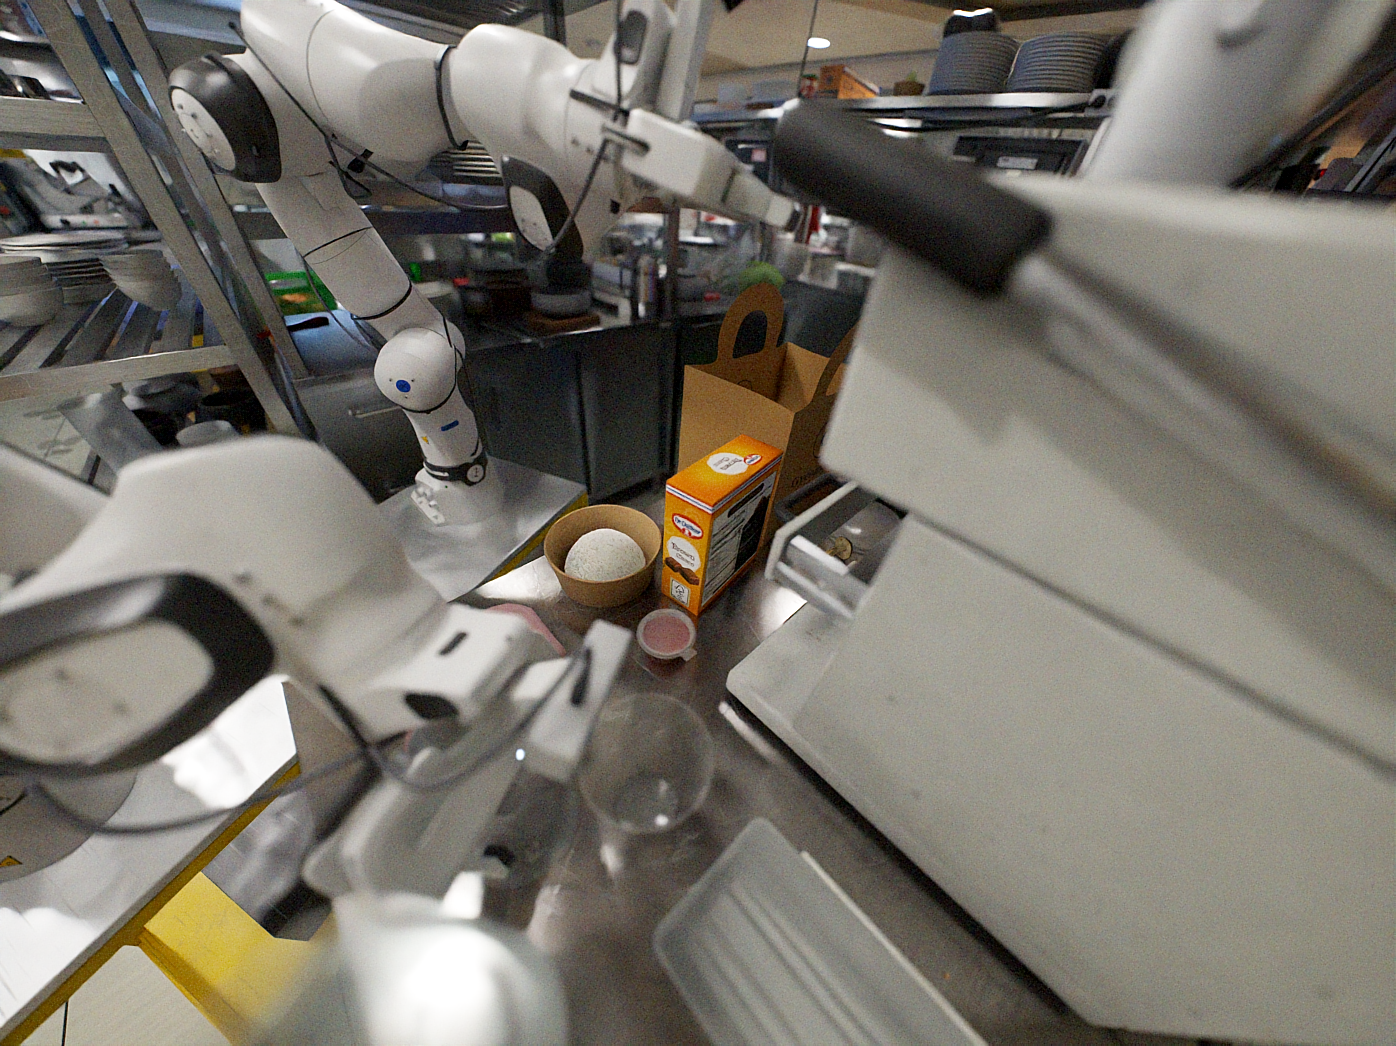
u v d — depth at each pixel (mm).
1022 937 265
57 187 2481
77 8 2360
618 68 264
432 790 173
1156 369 105
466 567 774
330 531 198
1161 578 141
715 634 500
